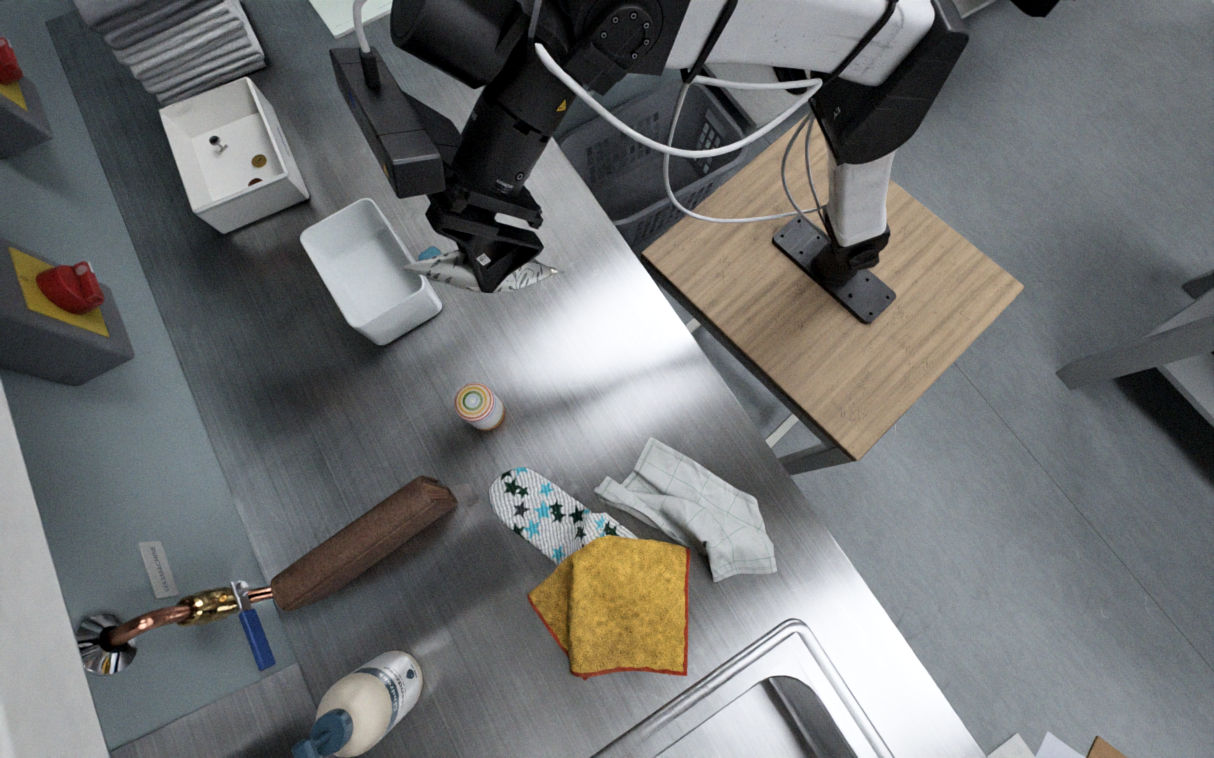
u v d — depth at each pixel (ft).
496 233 1.233
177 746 1.340
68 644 0.508
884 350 2.390
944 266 2.508
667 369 2.222
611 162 5.750
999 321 5.494
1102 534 4.886
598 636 1.860
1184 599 4.724
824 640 1.924
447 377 2.219
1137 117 6.213
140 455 1.767
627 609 1.868
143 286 2.318
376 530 1.716
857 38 1.088
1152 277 5.624
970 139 6.142
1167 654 4.599
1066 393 5.270
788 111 1.180
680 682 1.888
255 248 2.400
